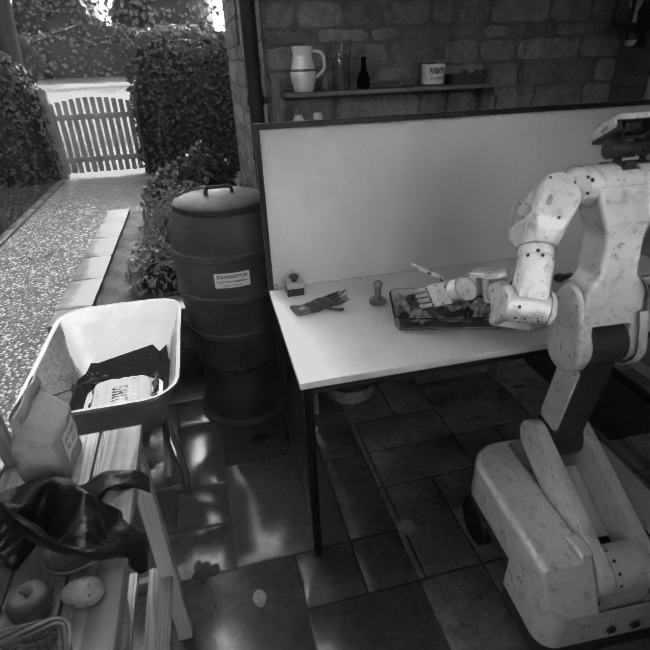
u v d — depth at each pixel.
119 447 1.189
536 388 2.756
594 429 2.446
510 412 2.581
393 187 2.000
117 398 2.098
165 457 1.709
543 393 2.714
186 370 2.924
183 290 2.273
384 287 2.054
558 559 1.418
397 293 1.791
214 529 1.999
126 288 3.099
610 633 1.463
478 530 1.846
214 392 2.535
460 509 2.046
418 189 2.030
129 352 2.394
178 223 2.106
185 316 2.771
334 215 1.996
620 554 1.426
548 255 1.166
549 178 1.174
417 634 1.613
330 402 2.705
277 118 2.335
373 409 2.640
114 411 1.807
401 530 1.962
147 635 1.318
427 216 2.095
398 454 2.338
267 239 1.957
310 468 1.652
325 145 1.861
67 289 3.010
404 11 2.327
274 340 2.470
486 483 1.693
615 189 1.224
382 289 2.037
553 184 1.171
